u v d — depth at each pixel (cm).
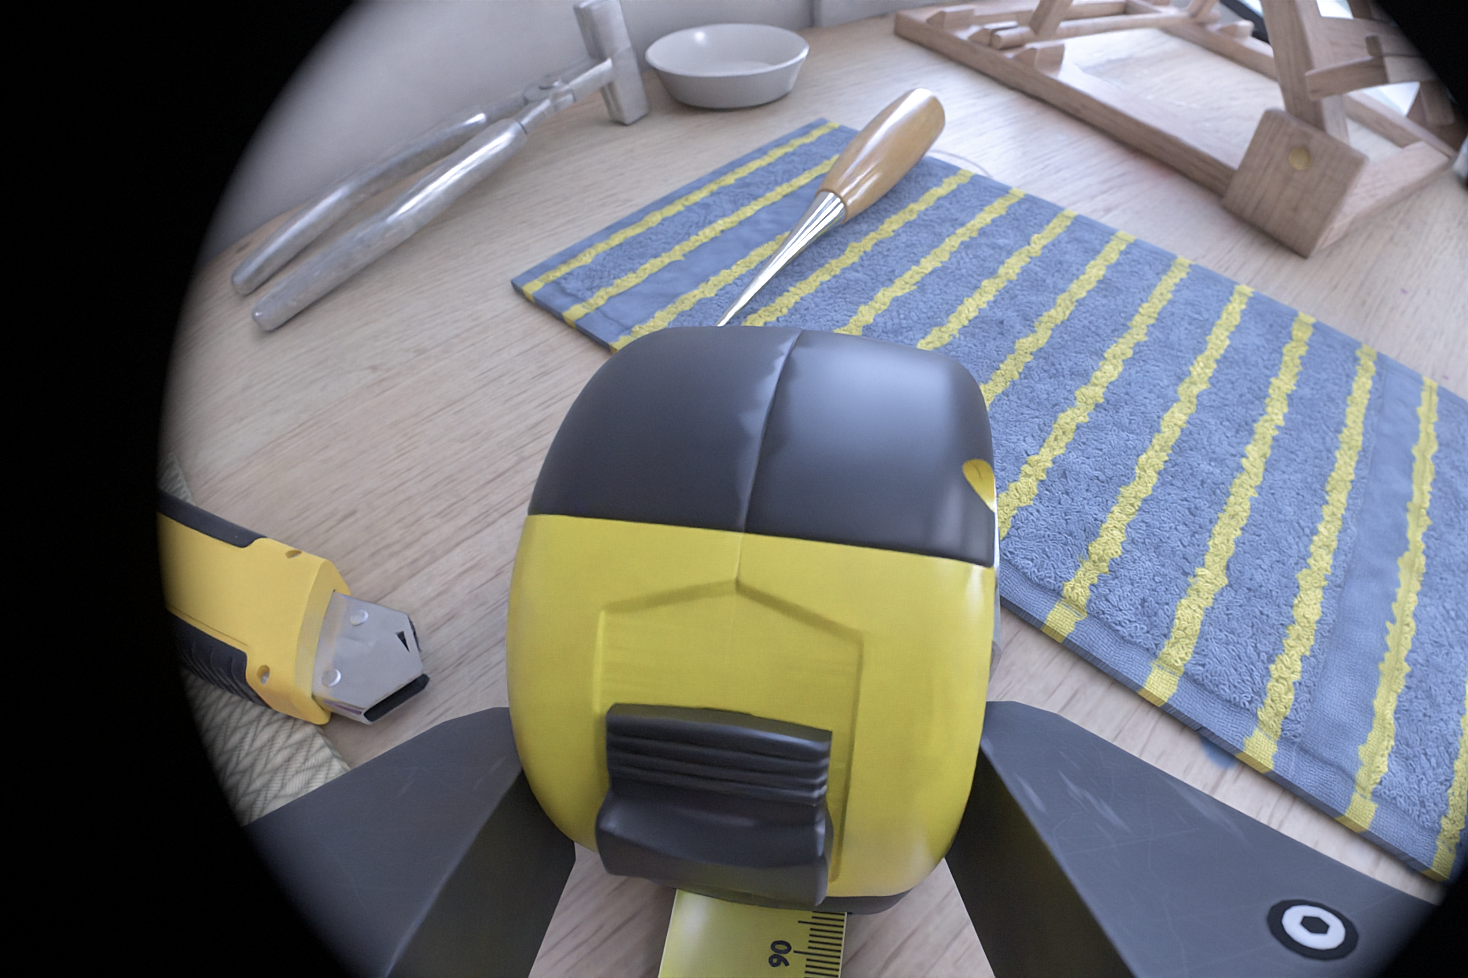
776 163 27.1
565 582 6.1
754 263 22.3
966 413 7.2
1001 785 7.1
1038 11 34.3
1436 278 26.1
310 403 18.1
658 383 7.1
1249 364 20.3
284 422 17.6
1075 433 18.0
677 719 5.7
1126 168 29.6
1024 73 34.0
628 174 27.0
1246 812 12.3
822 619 5.9
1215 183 28.4
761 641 6.0
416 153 24.4
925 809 6.2
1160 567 15.4
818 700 5.9
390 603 14.3
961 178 26.9
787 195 25.4
